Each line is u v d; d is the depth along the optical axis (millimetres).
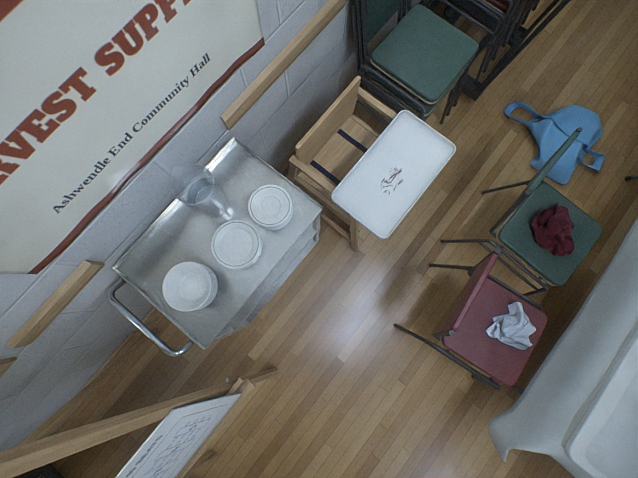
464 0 2075
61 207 782
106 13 579
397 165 1263
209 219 1149
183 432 1000
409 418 1777
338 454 1744
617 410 1095
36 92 571
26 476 1565
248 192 1167
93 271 1076
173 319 1087
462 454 1746
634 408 1091
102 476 1722
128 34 636
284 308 1877
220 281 1111
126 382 1804
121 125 767
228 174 1178
